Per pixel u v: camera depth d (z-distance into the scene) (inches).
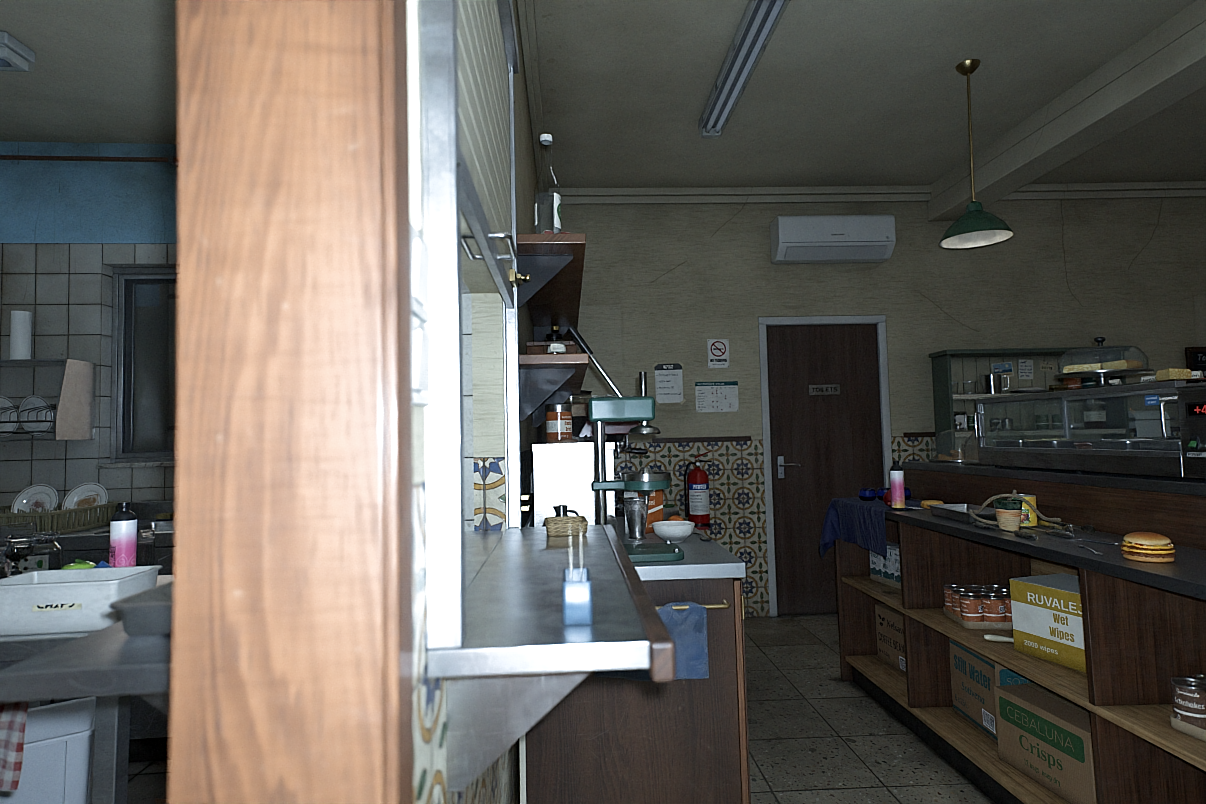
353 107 22.29
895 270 191.30
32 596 51.53
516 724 32.79
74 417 127.35
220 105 22.06
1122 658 72.41
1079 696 74.64
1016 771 89.98
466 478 65.26
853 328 190.36
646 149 162.01
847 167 176.44
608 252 187.26
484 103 46.17
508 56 66.06
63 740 88.97
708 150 163.50
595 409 76.55
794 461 187.32
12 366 131.87
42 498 126.29
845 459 188.11
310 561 21.39
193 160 21.91
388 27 23.10
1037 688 92.88
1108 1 111.75
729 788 70.72
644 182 182.91
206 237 21.80
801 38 118.57
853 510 128.34
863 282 190.62
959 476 119.66
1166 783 71.89
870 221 183.50
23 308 133.31
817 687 132.79
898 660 127.26
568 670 28.56
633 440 184.66
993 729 97.96
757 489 185.70
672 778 70.47
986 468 112.05
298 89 22.22
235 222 21.87
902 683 121.05
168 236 135.53
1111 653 72.38
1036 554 79.11
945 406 183.17
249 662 21.13
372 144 22.25
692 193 187.06
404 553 23.03
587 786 69.97
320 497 21.52
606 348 185.70
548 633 30.35
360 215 22.10
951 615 104.86
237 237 21.85
